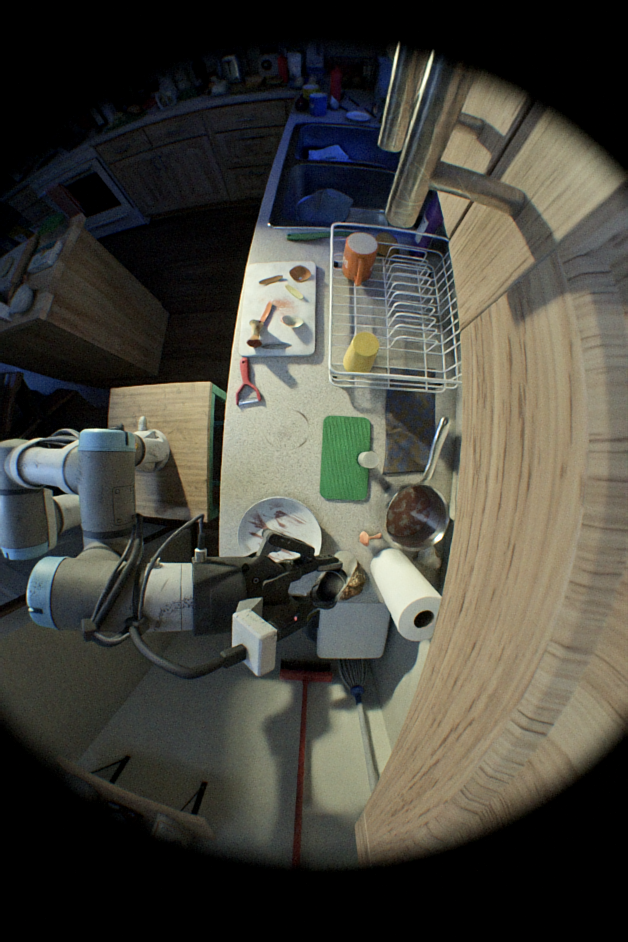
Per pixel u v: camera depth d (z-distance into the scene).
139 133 0.662
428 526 0.549
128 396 0.613
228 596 0.178
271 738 0.637
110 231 1.396
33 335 0.705
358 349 0.451
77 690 0.437
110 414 0.613
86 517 0.186
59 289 0.637
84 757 0.320
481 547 0.074
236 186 1.240
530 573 0.050
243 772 0.473
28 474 0.198
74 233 0.591
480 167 0.055
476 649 0.063
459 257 0.086
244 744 0.591
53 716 0.309
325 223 0.573
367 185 0.648
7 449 0.192
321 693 0.897
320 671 0.964
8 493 0.192
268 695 0.860
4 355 0.815
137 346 1.237
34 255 0.539
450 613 0.084
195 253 1.490
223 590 0.179
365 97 0.575
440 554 0.575
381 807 0.074
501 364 0.068
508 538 0.061
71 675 0.438
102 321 0.929
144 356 1.319
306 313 0.564
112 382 1.490
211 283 1.490
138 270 1.491
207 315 1.490
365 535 0.549
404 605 0.356
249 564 0.213
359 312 0.575
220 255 1.490
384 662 0.893
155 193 1.167
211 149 0.909
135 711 0.603
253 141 0.894
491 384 0.074
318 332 0.575
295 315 0.564
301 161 0.573
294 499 0.575
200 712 0.700
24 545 0.203
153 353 1.403
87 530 0.186
